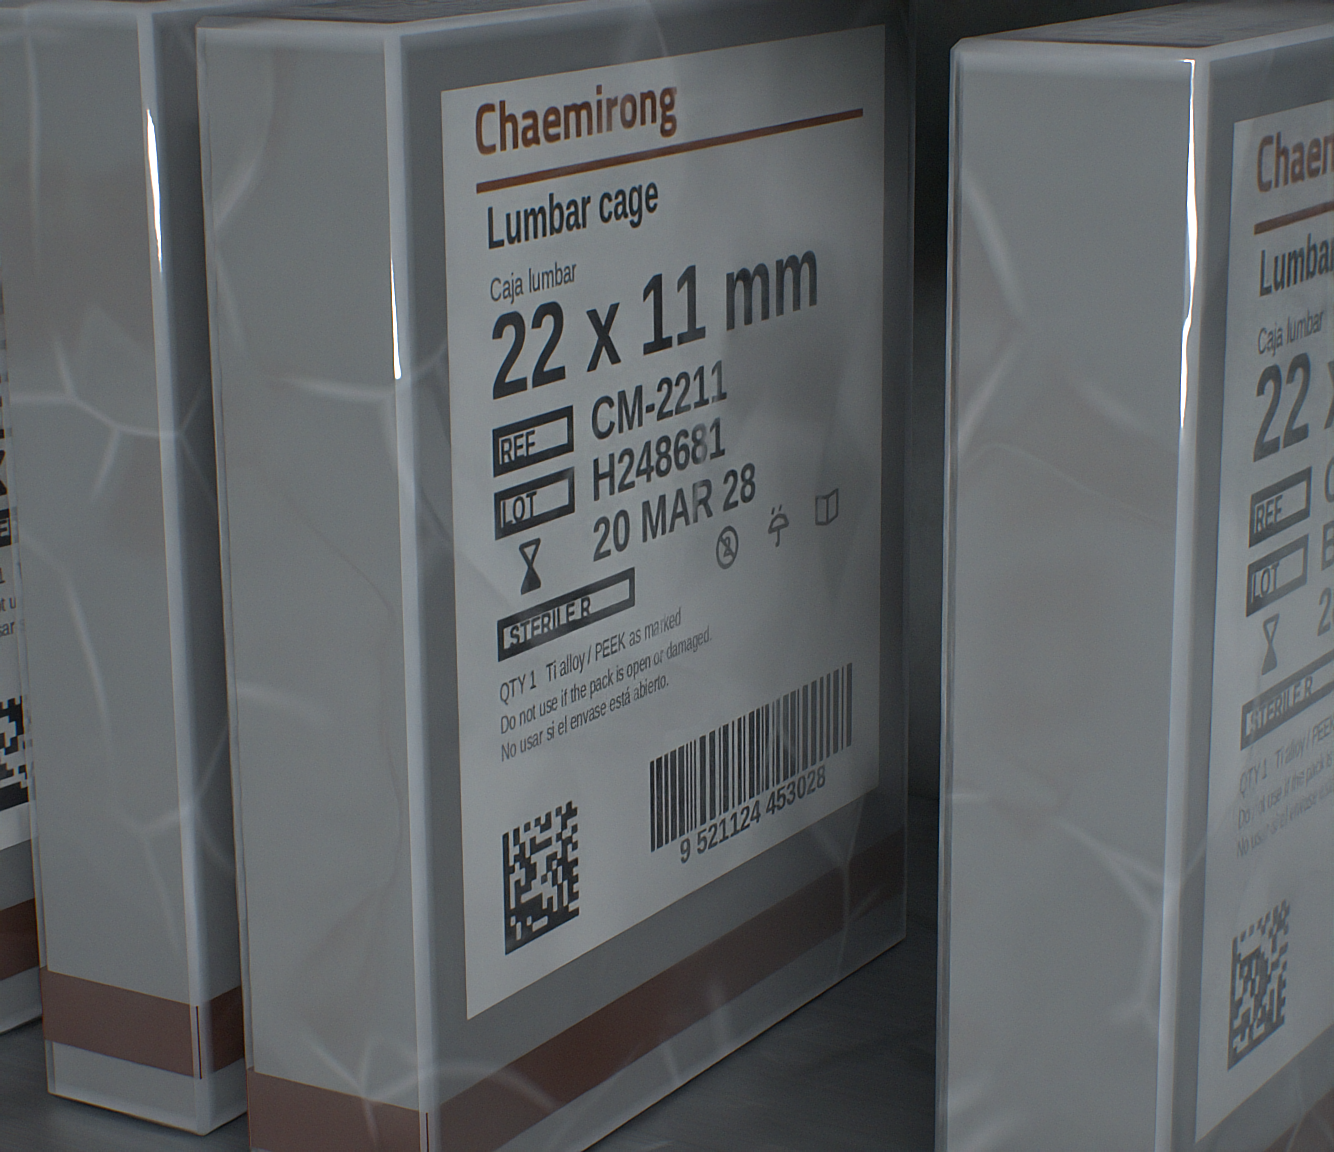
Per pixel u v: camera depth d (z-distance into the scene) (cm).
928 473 71.6
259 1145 51.9
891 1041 59.2
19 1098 56.9
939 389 71.0
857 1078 57.6
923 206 70.1
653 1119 55.9
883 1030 59.7
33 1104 56.7
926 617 72.5
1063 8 67.3
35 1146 55.0
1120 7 66.6
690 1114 56.1
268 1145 51.8
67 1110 56.4
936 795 73.5
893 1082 57.4
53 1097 57.0
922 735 73.3
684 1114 56.1
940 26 68.9
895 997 61.3
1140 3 66.3
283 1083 51.4
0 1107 56.6
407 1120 50.2
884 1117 55.9
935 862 68.8
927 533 72.0
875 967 62.8
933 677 72.8
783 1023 60.1
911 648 72.9
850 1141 54.9
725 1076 57.7
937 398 71.1
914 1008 60.8
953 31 68.8
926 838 70.3
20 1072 58.1
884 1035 59.5
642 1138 55.1
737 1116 56.0
